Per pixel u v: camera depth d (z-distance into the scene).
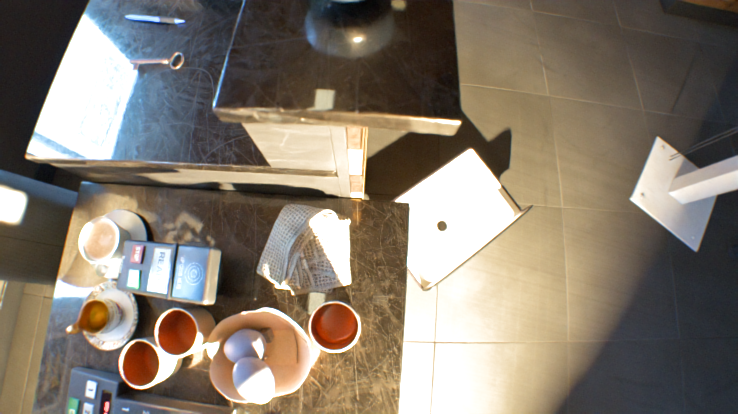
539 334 1.276
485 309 1.304
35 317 1.254
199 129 0.510
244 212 0.619
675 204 1.417
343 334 0.565
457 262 1.198
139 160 0.496
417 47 0.317
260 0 0.333
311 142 0.399
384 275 0.593
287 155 0.443
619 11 1.752
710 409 1.182
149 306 0.570
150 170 0.537
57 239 0.661
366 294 0.584
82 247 0.536
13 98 1.188
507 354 1.256
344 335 0.565
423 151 1.476
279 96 0.300
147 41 0.559
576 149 1.495
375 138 1.488
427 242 1.368
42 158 0.498
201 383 0.537
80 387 0.502
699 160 1.497
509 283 1.331
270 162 0.473
